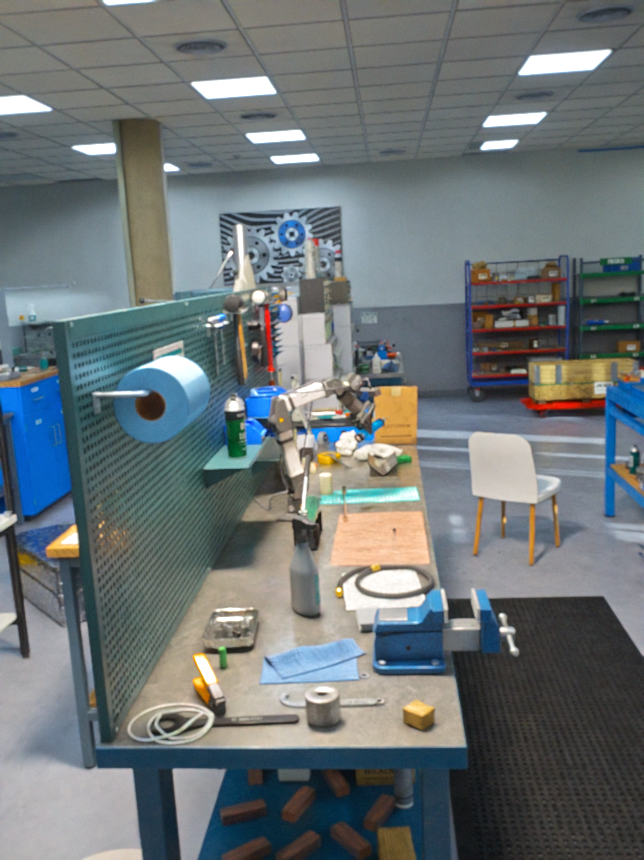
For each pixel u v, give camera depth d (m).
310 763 1.670
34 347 12.045
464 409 10.623
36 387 6.713
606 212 11.049
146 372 1.707
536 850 2.625
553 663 3.828
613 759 3.080
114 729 1.739
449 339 11.549
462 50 5.557
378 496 3.445
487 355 11.478
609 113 8.367
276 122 7.831
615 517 5.928
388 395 4.373
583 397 9.699
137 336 2.001
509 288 11.346
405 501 3.357
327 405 5.105
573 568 5.004
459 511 6.279
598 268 11.199
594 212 11.062
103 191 11.534
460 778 3.017
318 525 2.856
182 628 2.260
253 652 2.092
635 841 2.643
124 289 11.782
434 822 1.802
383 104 7.252
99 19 4.472
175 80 5.949
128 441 1.903
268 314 3.960
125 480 1.871
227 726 1.756
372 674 1.945
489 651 1.946
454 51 5.572
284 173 11.288
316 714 1.730
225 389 3.038
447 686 1.871
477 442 5.102
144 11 4.379
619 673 3.702
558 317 10.820
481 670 3.800
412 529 2.995
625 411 5.843
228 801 2.539
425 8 4.599
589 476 7.067
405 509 3.247
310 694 1.756
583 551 5.282
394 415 4.394
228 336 3.132
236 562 2.755
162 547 2.146
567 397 9.715
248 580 2.587
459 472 7.446
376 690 1.871
